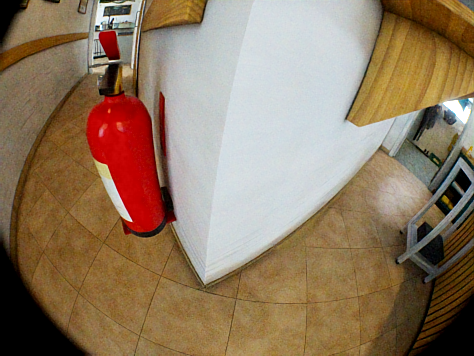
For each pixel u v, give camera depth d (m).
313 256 0.734
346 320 0.394
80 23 1.198
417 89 0.157
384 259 0.708
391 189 1.430
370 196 1.261
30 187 0.357
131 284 0.396
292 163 0.228
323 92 0.173
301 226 0.816
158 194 0.371
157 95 0.351
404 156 2.532
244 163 0.158
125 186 0.263
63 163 0.675
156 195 0.358
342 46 0.147
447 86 0.112
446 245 0.562
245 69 0.100
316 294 0.544
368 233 0.902
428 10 0.073
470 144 0.944
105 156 0.214
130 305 0.312
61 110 1.093
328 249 0.780
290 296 0.534
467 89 0.081
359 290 0.542
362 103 0.237
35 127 0.565
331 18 0.113
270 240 0.529
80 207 0.545
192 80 0.155
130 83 2.138
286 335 0.358
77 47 1.383
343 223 0.961
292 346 0.304
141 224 0.343
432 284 0.387
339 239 0.846
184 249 0.571
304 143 0.215
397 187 1.493
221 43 0.105
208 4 0.112
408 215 1.103
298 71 0.130
